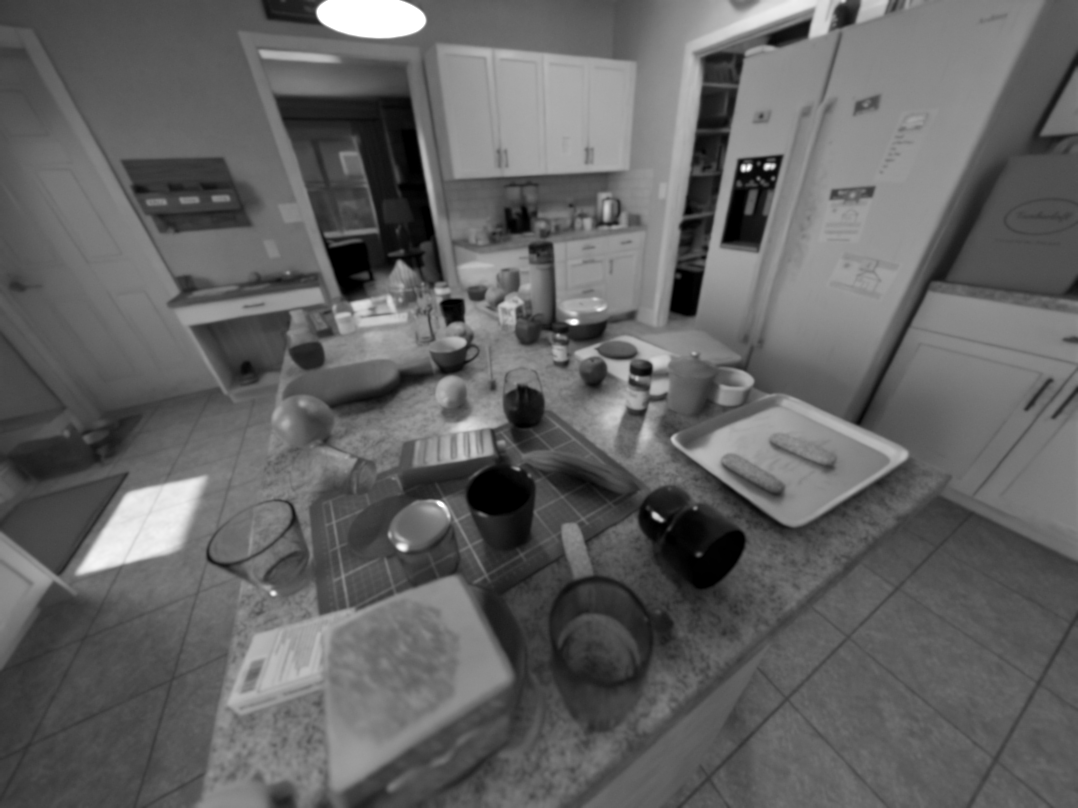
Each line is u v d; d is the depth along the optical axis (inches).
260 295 95.53
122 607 54.27
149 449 88.93
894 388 62.88
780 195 62.57
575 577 16.27
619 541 18.49
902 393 62.34
